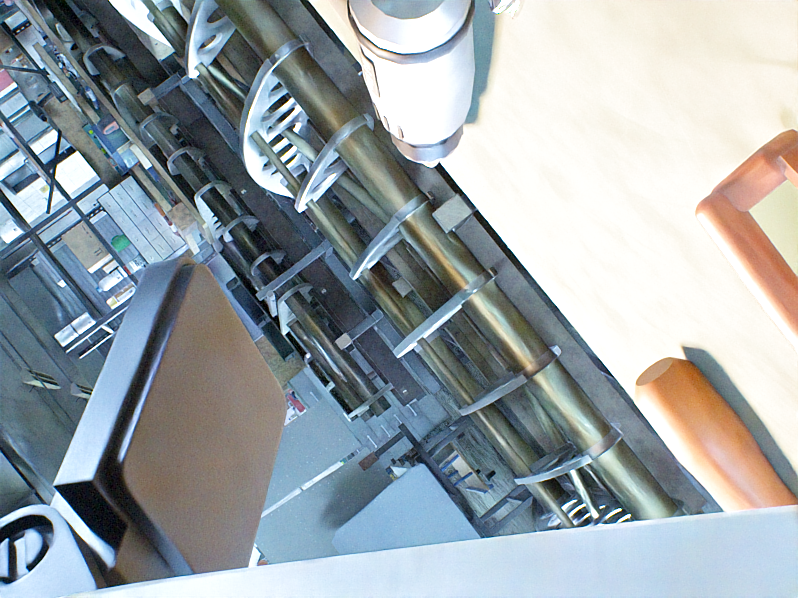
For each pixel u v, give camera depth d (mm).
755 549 80
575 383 1798
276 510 6778
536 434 2428
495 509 8135
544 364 1782
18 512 133
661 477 2176
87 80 4407
